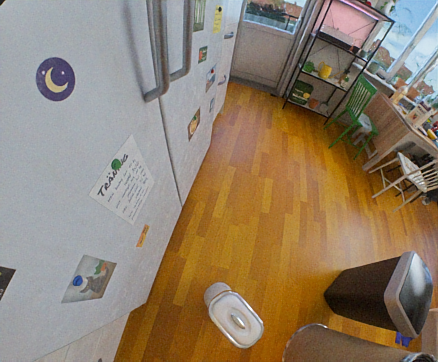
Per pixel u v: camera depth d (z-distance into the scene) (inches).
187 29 9.36
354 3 31.63
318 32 42.25
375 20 36.26
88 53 5.28
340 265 39.26
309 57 60.74
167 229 30.21
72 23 3.79
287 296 34.00
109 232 11.88
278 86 81.86
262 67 77.43
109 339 16.54
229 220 42.58
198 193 45.36
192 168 36.53
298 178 53.50
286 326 30.13
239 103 72.31
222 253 37.94
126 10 5.76
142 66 9.47
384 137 49.30
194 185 46.48
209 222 41.55
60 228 6.81
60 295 6.88
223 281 34.54
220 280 34.58
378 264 27.07
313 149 63.21
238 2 27.64
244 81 85.07
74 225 7.89
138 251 18.82
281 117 71.60
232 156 54.08
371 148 75.22
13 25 1.99
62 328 6.77
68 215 7.30
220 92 47.47
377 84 57.06
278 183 51.09
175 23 10.32
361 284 25.77
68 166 6.67
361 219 48.63
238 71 82.77
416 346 24.56
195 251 37.29
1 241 3.54
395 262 22.71
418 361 8.17
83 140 7.20
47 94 4.33
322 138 68.92
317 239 42.82
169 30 10.14
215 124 61.54
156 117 14.32
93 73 6.12
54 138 5.41
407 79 45.57
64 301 7.17
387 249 43.48
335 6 38.78
